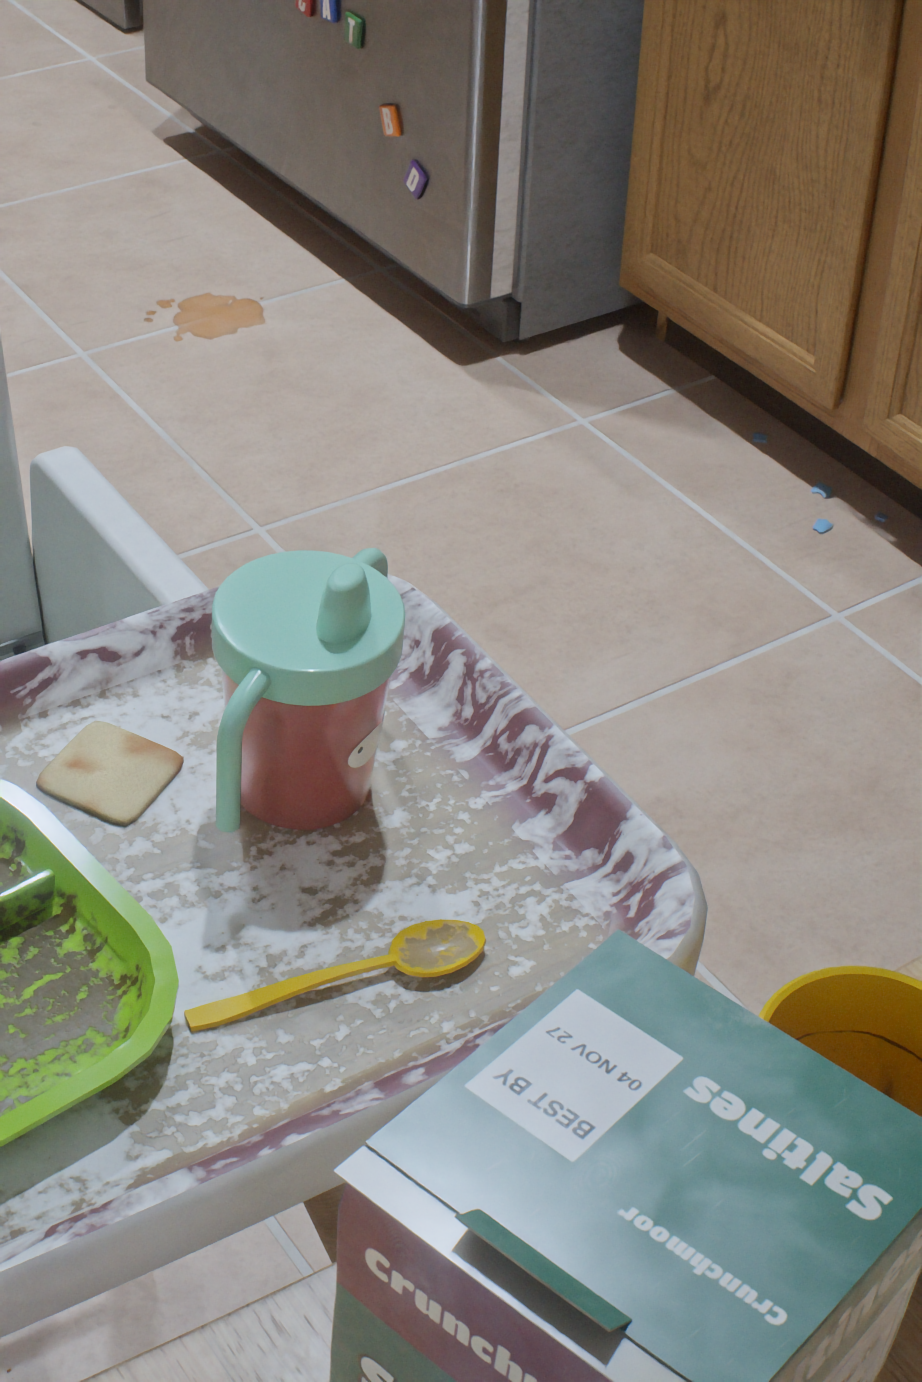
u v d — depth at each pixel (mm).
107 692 921
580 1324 420
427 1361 466
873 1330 466
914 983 676
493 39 2406
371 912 815
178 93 3159
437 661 925
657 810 1964
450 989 782
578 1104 471
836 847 1912
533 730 876
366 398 2616
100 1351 1472
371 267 2916
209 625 944
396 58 2565
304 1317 679
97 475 1135
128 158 3241
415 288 2862
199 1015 767
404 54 2545
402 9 2518
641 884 815
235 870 834
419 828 853
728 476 2453
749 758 2024
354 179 2751
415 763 886
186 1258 1544
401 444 2524
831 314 2267
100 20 3763
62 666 914
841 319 2255
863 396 2289
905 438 2215
